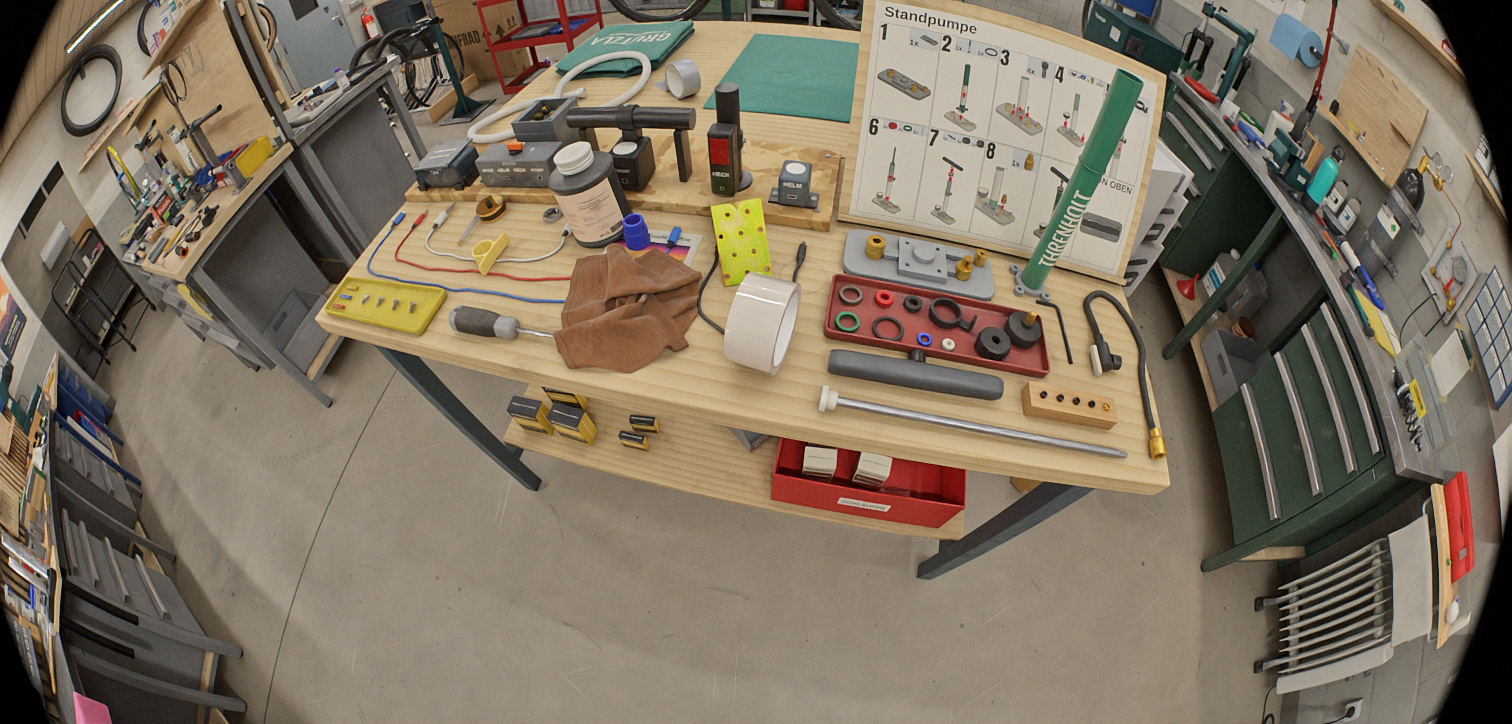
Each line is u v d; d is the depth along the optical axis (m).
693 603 1.138
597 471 1.347
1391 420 0.334
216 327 1.192
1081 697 0.898
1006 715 0.912
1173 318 1.617
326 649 0.974
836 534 1.229
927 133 0.546
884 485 1.069
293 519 1.212
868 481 1.026
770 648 1.069
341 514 1.241
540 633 1.084
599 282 0.577
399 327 0.539
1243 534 0.869
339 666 0.952
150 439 1.355
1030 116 0.498
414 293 0.587
